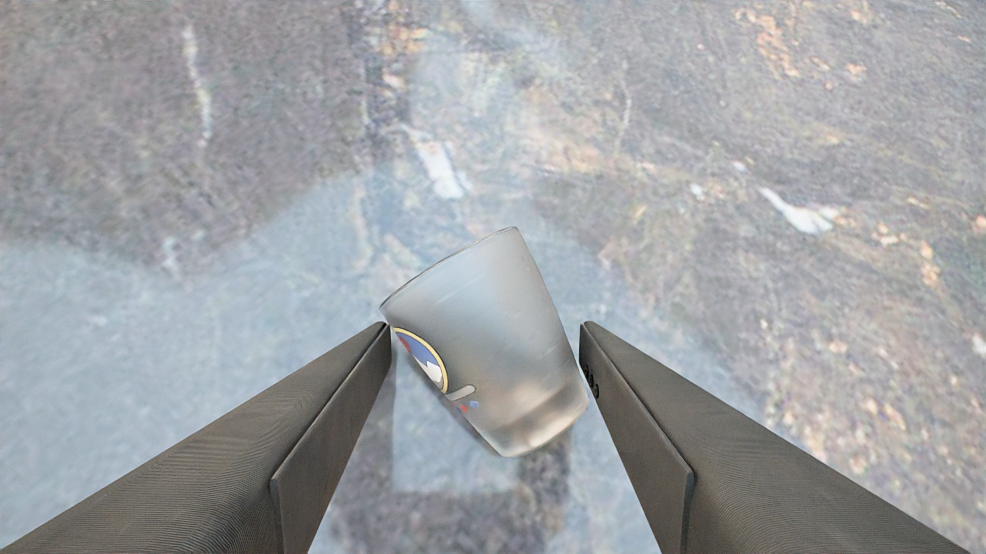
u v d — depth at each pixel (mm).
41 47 199
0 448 150
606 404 128
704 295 195
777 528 63
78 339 163
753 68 240
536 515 161
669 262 198
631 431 106
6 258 169
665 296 193
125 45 203
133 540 59
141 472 74
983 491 181
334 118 203
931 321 203
